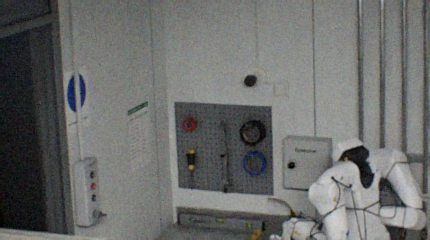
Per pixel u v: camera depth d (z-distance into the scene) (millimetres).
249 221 5062
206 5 4942
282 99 4915
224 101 5024
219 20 4936
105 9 4466
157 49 4988
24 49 3928
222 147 5060
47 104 4035
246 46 4918
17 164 4062
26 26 3704
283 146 4969
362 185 4162
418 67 4645
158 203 5091
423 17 4584
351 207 4188
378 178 4238
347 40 4735
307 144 4845
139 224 4899
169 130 5167
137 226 4879
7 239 2837
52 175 4103
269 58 4891
